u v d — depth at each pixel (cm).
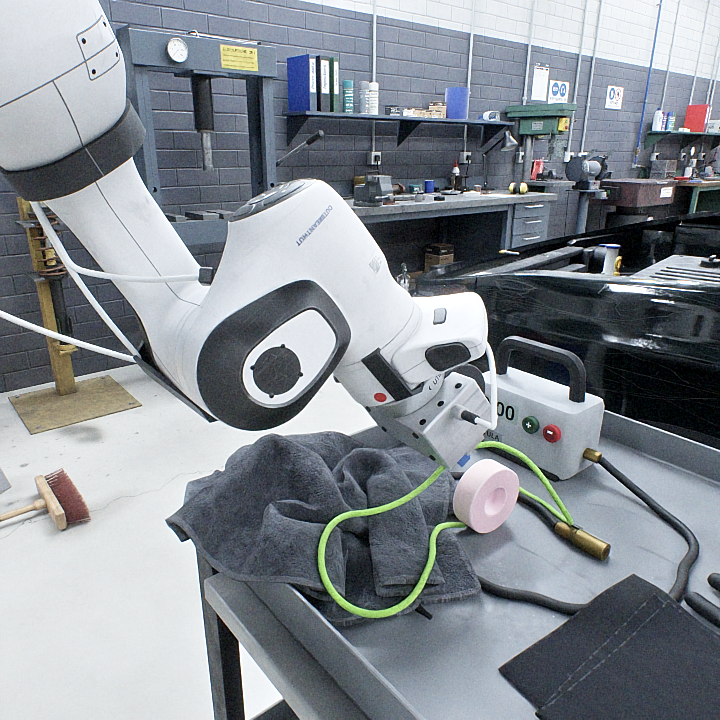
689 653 43.4
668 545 56.0
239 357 36.2
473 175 488.4
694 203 625.8
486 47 458.3
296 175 380.2
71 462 237.3
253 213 38.3
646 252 236.4
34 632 154.4
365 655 43.6
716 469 66.4
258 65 294.3
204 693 137.6
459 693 40.6
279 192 38.9
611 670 41.9
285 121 364.8
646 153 663.1
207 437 258.7
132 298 44.9
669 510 61.5
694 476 67.9
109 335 330.7
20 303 297.5
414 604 46.3
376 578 47.1
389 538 51.4
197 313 39.9
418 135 437.9
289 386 38.2
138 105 265.7
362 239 41.2
